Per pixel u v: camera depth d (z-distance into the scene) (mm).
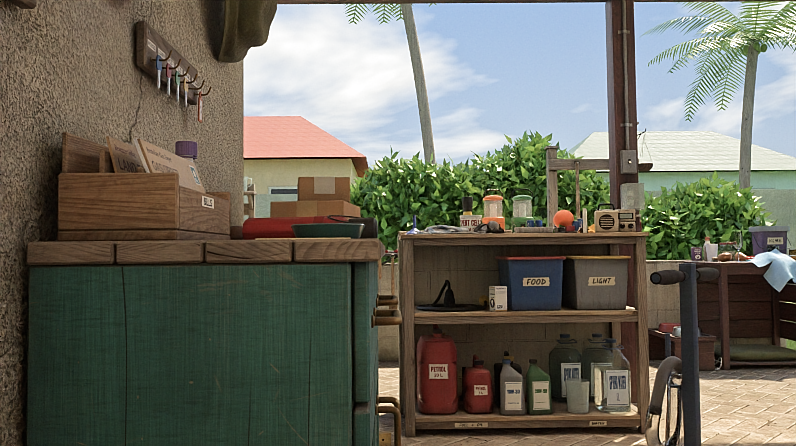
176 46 1274
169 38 1235
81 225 758
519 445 3019
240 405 722
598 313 3205
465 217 3416
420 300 3645
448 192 11378
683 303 1669
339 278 729
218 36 1593
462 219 3430
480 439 3135
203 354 724
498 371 3375
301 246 726
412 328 3192
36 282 725
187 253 724
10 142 710
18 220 728
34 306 724
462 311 3246
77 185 760
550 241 3222
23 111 737
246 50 1645
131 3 1056
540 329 3644
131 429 719
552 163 5346
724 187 11410
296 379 723
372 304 890
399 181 11342
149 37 1073
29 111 750
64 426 719
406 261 3207
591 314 3205
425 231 3414
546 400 3213
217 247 725
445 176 11679
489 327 3641
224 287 727
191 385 722
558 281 3246
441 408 3226
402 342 3635
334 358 725
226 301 726
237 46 1556
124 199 760
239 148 1808
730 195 11424
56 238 810
